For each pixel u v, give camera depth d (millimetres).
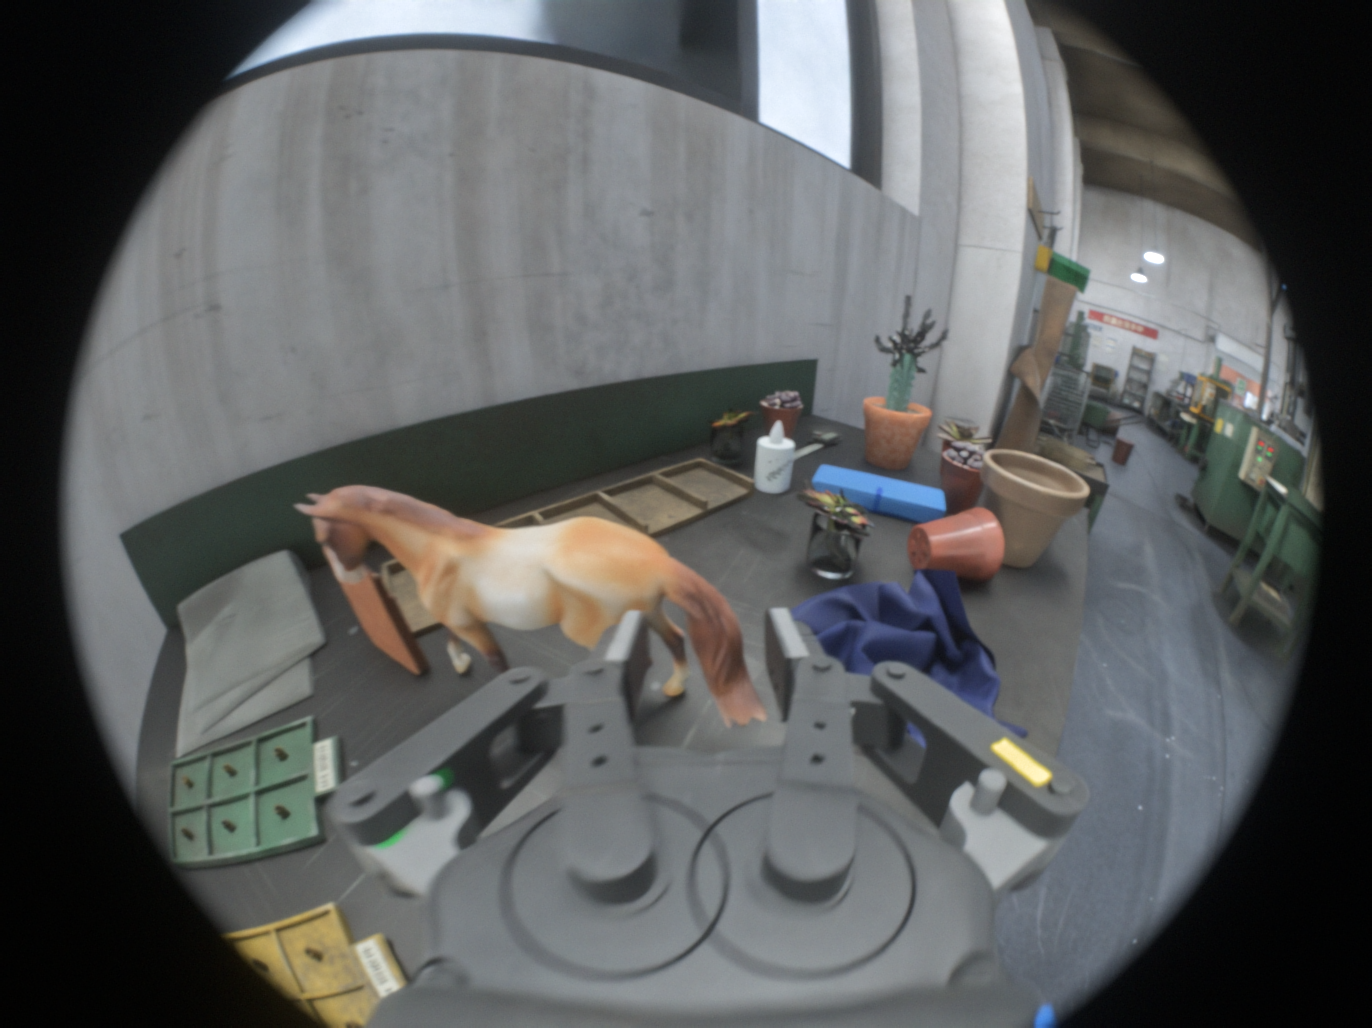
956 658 233
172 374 181
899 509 430
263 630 236
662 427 585
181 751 120
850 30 654
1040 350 1183
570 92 321
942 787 65
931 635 224
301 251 237
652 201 452
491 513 443
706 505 435
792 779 55
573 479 519
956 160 962
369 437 335
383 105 215
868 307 882
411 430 362
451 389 395
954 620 244
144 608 192
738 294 609
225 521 250
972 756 59
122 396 136
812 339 781
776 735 214
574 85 319
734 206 533
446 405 398
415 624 271
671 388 568
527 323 422
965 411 1342
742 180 520
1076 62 1982
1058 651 247
